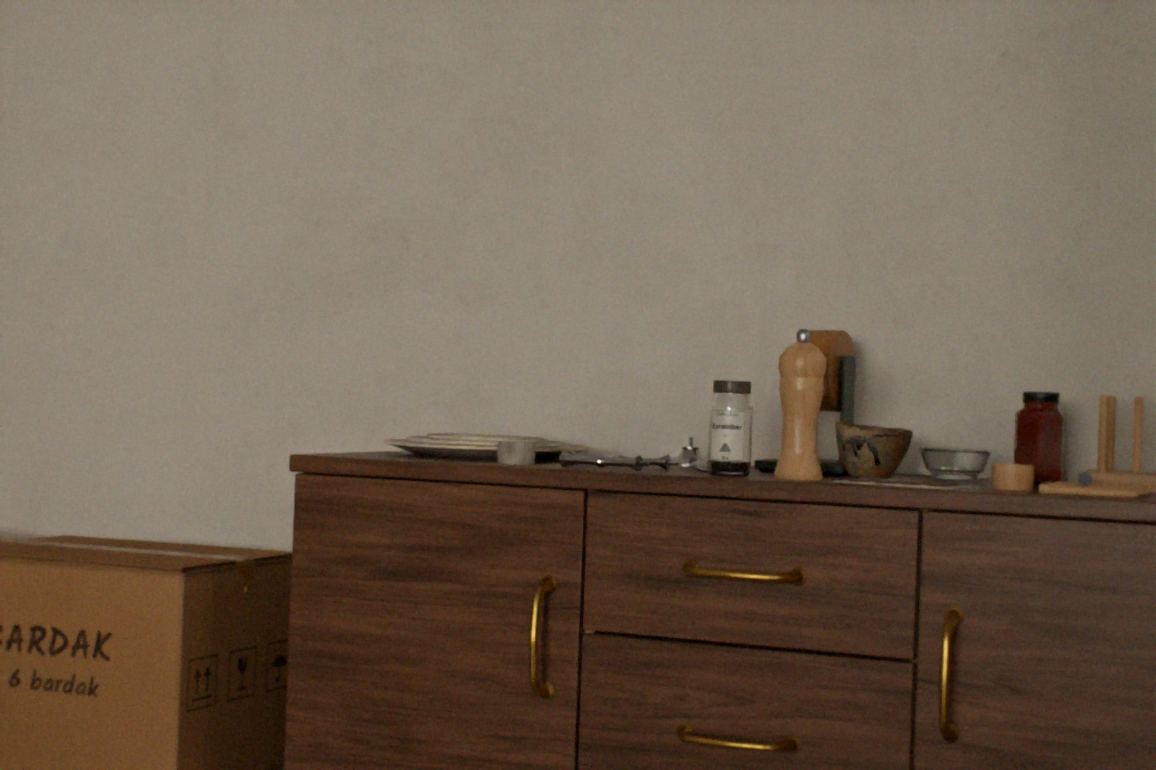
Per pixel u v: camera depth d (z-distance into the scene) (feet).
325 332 9.693
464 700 7.824
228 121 9.937
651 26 9.038
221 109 9.955
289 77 9.799
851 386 8.231
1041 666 6.933
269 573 8.906
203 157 9.992
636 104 9.061
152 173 10.114
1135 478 7.497
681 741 7.459
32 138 10.419
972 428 8.424
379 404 9.567
